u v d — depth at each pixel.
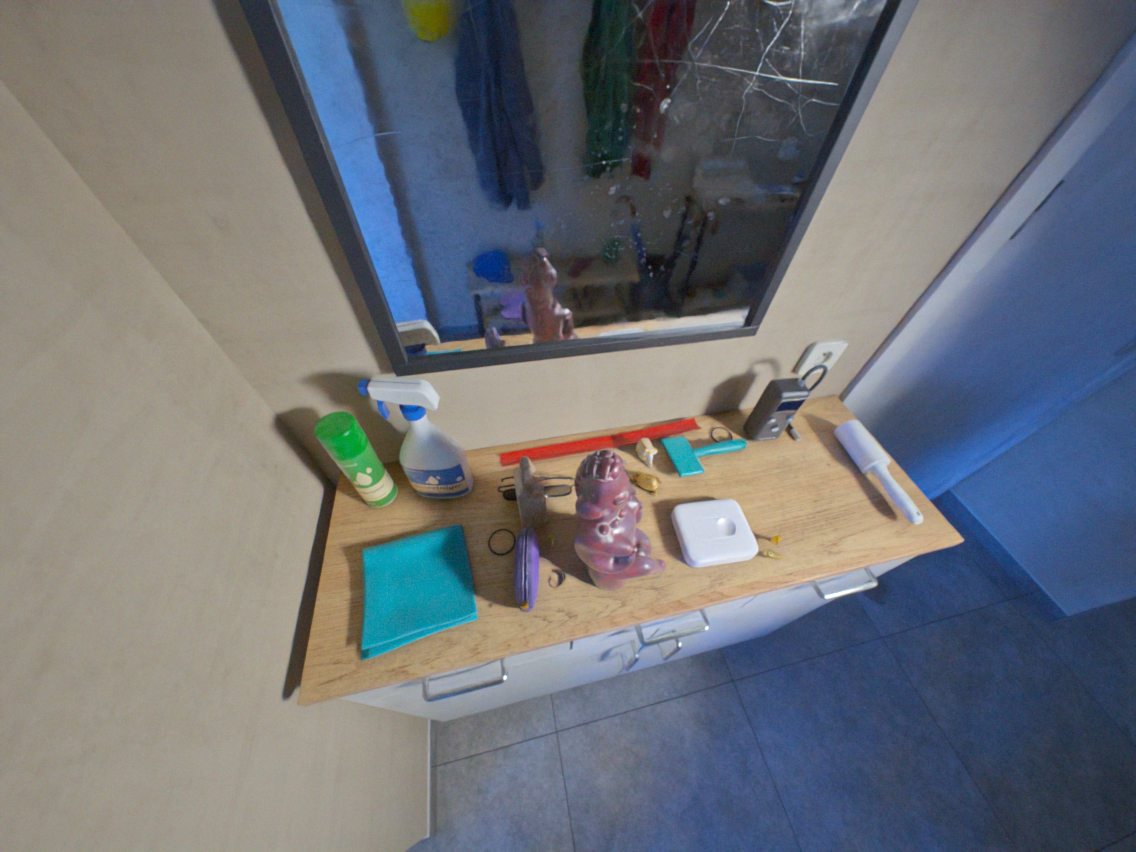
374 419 0.661
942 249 0.656
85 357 0.336
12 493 0.273
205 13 0.299
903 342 0.809
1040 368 1.069
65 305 0.325
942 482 1.683
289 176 0.387
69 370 0.321
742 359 0.758
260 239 0.423
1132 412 1.211
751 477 0.767
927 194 0.568
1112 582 1.304
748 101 0.416
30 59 0.295
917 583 1.548
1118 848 1.083
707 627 0.664
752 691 1.291
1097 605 1.346
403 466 0.633
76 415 0.322
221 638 0.438
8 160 0.298
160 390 0.406
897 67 0.433
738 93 0.408
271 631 0.524
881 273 0.667
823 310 0.704
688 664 1.333
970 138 0.516
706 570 0.644
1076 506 1.365
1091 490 1.324
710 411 0.869
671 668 1.323
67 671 0.290
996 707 1.290
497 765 1.144
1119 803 1.145
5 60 0.293
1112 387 1.245
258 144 0.363
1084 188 0.621
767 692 1.291
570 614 0.591
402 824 0.854
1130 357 1.130
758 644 1.382
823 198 0.536
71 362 0.324
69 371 0.321
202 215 0.395
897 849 1.066
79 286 0.339
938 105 0.475
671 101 0.400
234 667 0.451
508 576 0.623
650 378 0.740
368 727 0.763
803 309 0.691
